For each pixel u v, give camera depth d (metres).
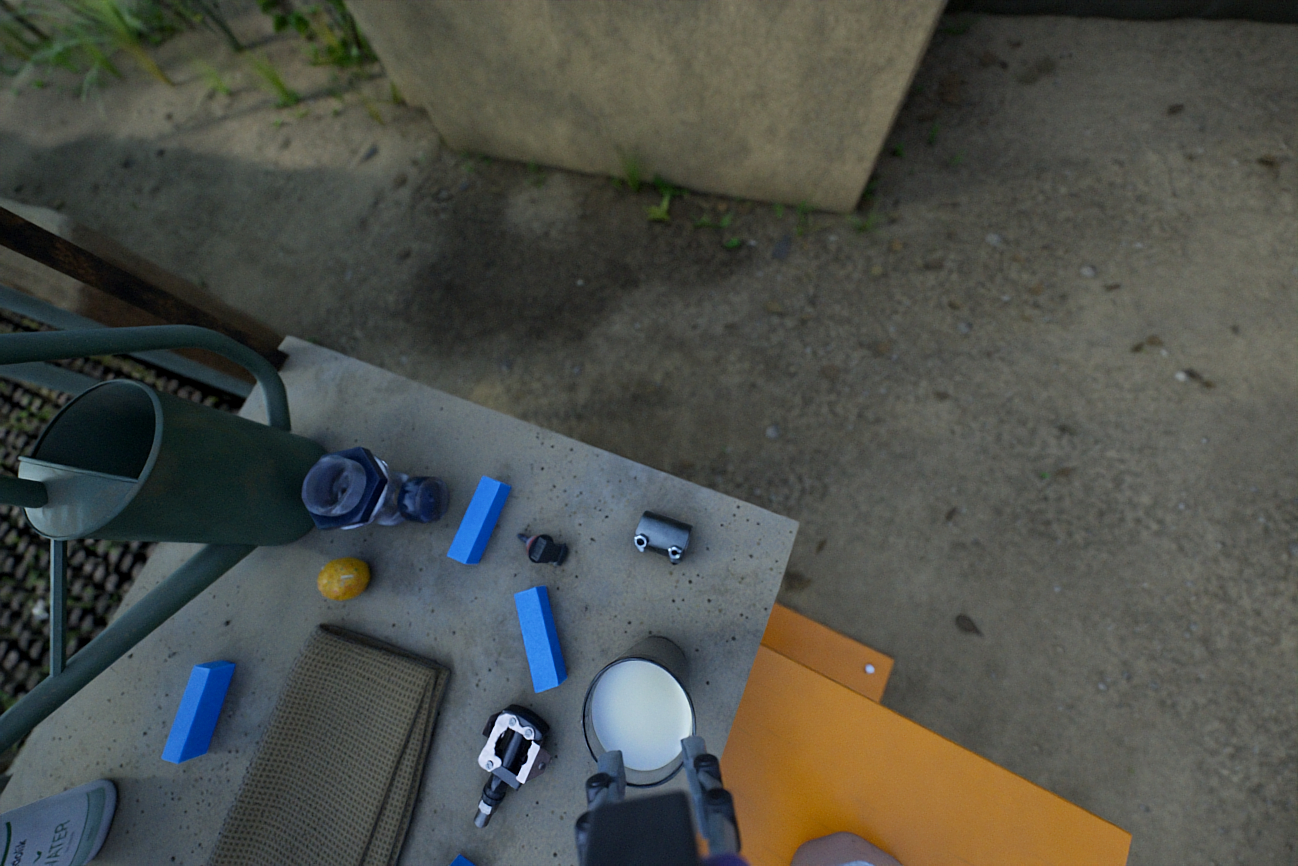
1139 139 1.238
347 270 1.721
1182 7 1.272
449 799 0.370
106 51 2.647
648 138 1.369
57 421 0.353
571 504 0.422
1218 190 1.160
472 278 1.584
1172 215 1.161
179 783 0.421
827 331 1.260
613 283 1.453
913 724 0.440
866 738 0.444
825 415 1.195
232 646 0.451
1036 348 1.128
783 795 0.445
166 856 0.404
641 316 1.397
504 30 1.225
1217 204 1.150
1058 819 0.400
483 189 1.693
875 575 1.062
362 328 1.619
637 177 1.534
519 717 0.356
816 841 0.425
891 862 0.401
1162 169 1.199
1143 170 1.210
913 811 0.421
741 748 0.463
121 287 0.392
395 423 0.489
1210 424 1.016
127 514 0.319
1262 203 1.128
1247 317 1.060
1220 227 1.133
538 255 1.551
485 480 0.419
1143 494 1.002
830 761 0.445
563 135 1.489
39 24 2.959
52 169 2.386
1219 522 0.962
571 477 0.429
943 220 1.284
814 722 0.457
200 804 0.411
